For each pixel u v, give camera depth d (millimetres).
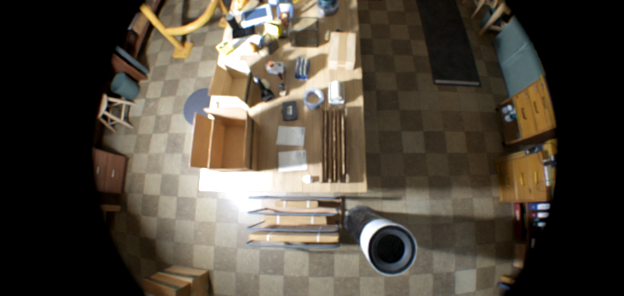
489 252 1737
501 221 1797
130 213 1910
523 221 1779
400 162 1960
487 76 2149
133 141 2093
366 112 2083
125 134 2117
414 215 1846
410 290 1698
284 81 1171
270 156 1087
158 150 2058
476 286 1671
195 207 1915
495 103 2072
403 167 1948
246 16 1262
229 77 1152
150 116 2154
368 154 1986
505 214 1809
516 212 1773
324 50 1224
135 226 1878
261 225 1827
